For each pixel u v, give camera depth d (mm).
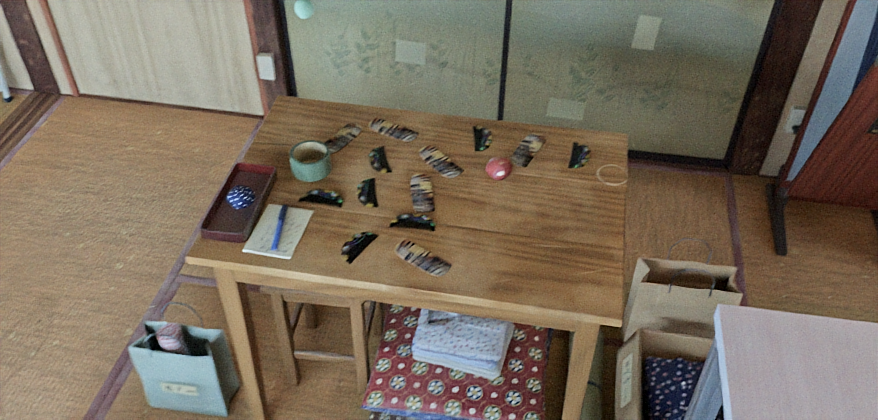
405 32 2889
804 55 2608
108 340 2421
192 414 2233
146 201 2871
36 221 2800
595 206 1798
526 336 2202
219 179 2956
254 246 1709
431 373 2111
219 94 3200
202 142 3116
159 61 3149
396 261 1679
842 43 2348
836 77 2422
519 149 1941
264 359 2364
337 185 1857
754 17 2567
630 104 2867
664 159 2996
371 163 1902
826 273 2595
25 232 2761
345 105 2086
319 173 1858
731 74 2714
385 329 2235
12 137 3147
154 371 2127
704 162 2971
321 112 2065
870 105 2206
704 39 2649
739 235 2721
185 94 3236
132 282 2590
